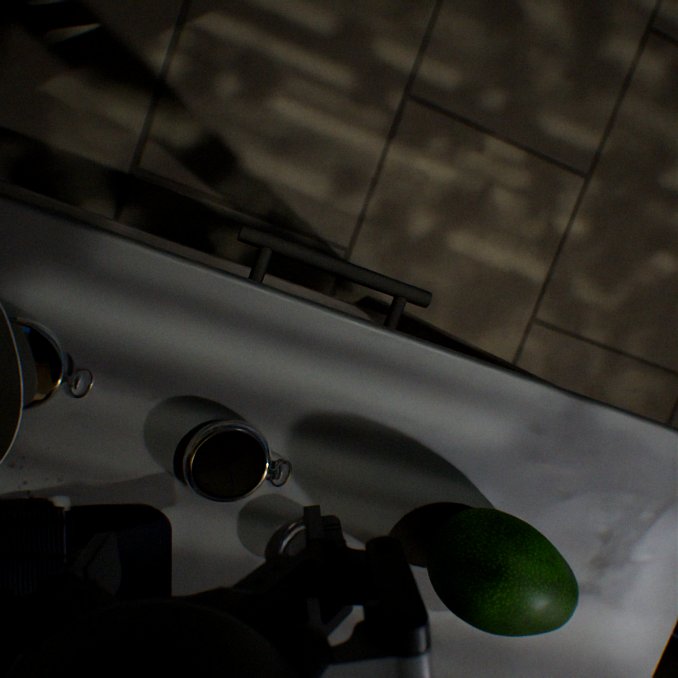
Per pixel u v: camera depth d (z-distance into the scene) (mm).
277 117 1184
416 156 1248
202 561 392
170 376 368
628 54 1299
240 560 396
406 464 408
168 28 1121
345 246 1253
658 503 452
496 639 445
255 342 374
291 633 175
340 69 1191
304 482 396
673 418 1477
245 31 1147
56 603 199
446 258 1297
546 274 1349
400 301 463
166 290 359
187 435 376
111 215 1156
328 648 172
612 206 1350
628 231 1367
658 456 445
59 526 364
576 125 1303
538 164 1302
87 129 1123
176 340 365
